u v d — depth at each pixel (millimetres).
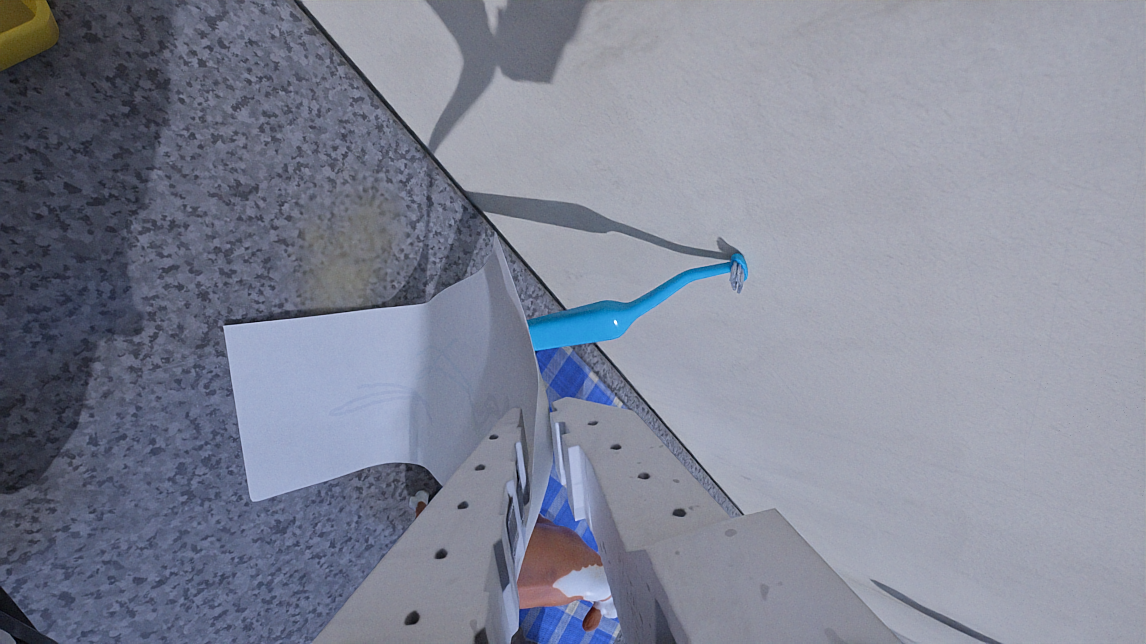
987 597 322
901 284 149
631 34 131
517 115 185
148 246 177
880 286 154
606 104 156
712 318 227
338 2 190
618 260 232
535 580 224
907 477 248
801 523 425
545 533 242
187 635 198
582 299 293
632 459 84
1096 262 112
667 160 161
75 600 175
